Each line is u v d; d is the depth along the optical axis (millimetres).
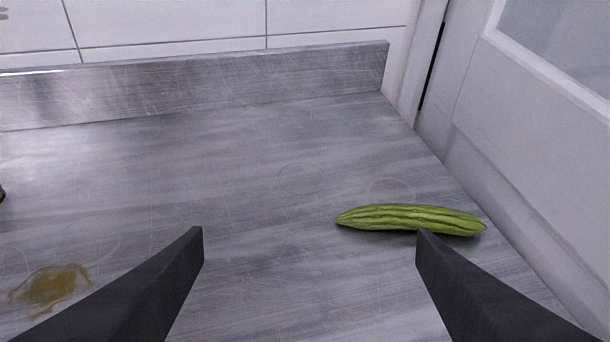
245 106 746
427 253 142
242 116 721
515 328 87
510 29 638
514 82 626
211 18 655
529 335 85
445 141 832
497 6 651
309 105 759
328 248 504
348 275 475
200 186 579
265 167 617
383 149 665
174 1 624
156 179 586
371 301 450
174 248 133
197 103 717
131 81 659
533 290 471
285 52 702
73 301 434
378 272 480
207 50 688
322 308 441
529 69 596
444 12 762
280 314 433
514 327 88
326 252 499
